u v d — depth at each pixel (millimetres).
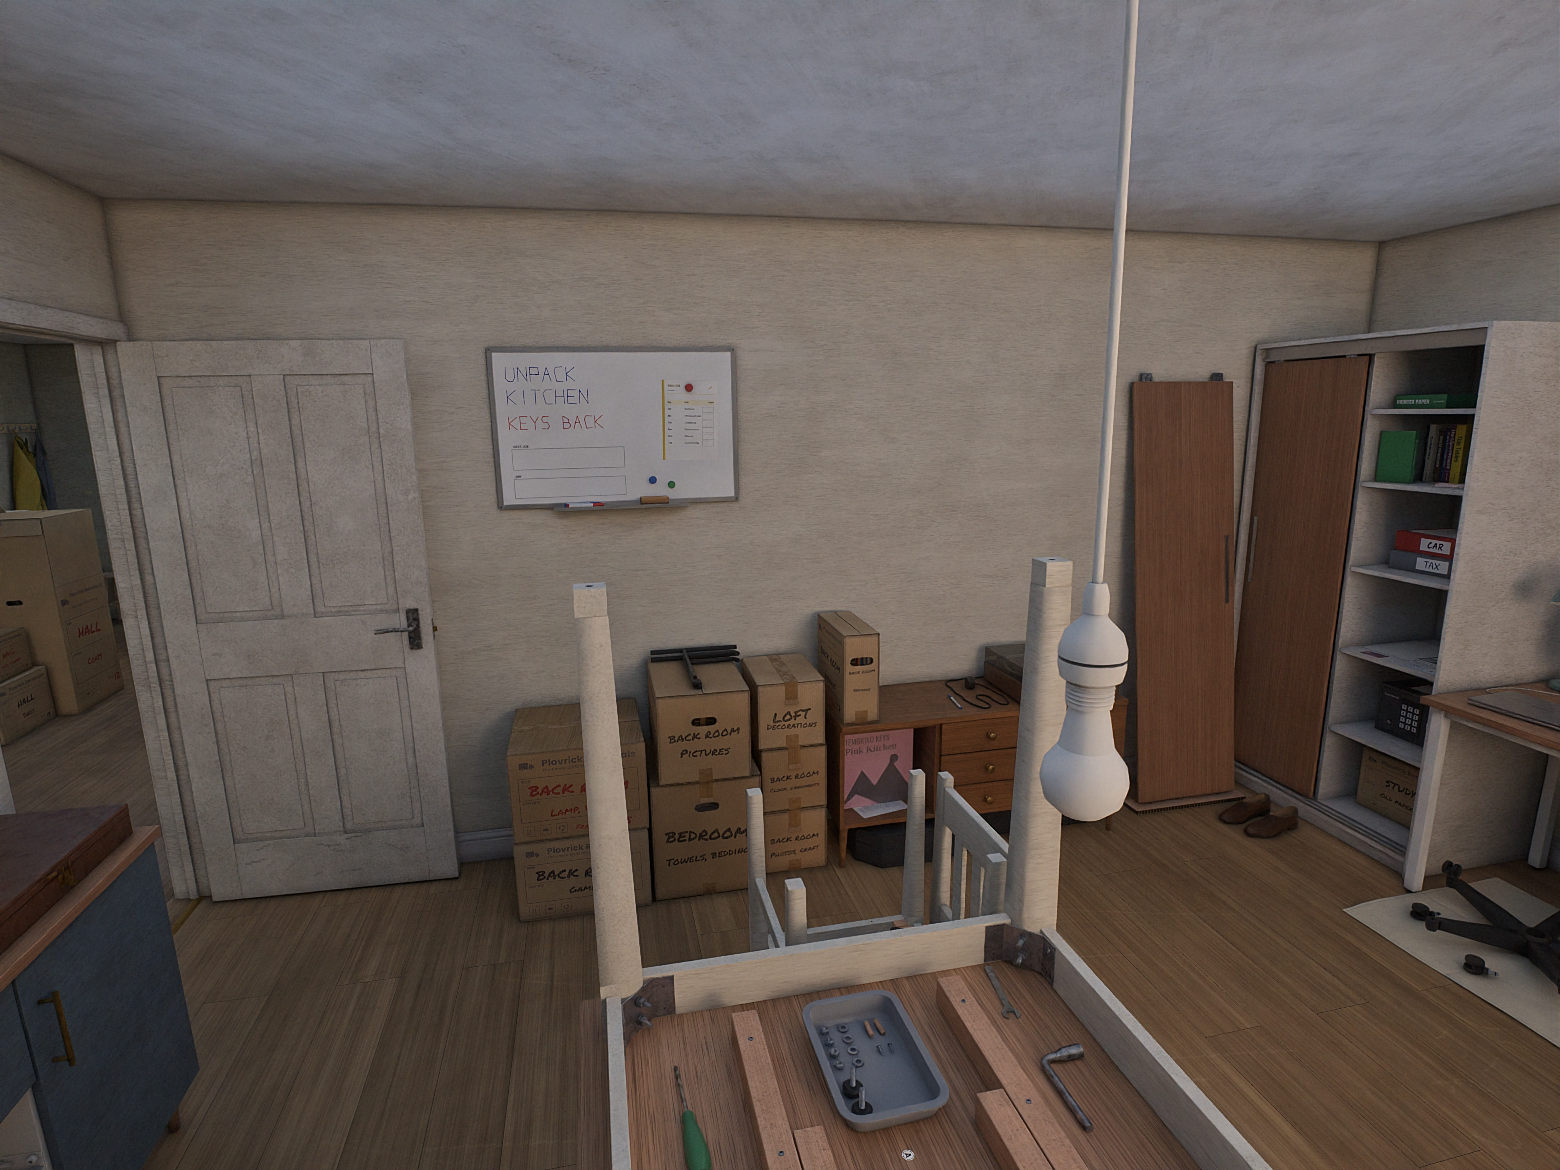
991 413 3378
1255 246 3485
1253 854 3216
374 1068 2216
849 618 3231
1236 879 3047
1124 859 3202
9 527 4692
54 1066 1523
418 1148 1967
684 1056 1235
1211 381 3529
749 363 3127
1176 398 3497
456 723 3160
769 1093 1109
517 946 2732
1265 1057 2201
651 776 2957
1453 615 2808
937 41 1608
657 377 3053
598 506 3030
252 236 2695
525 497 3037
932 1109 1094
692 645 3301
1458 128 2120
